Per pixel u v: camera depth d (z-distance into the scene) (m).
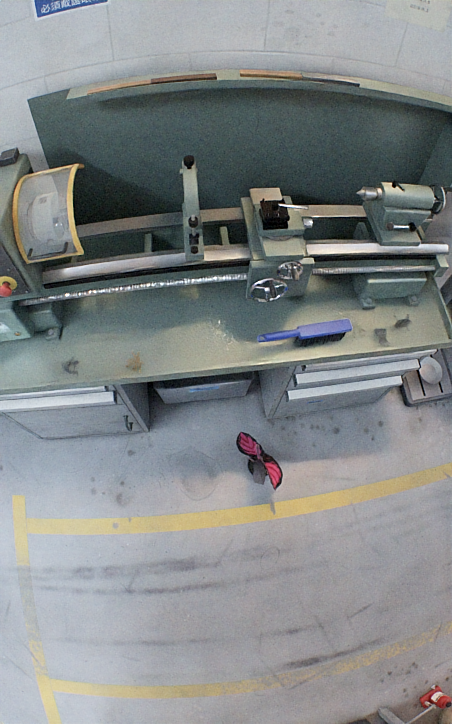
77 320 1.174
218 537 1.598
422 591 1.479
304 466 1.753
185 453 1.757
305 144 1.082
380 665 1.312
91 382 1.059
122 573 1.497
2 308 0.943
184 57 0.809
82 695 1.185
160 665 1.308
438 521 1.635
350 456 1.778
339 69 0.874
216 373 1.116
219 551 1.571
